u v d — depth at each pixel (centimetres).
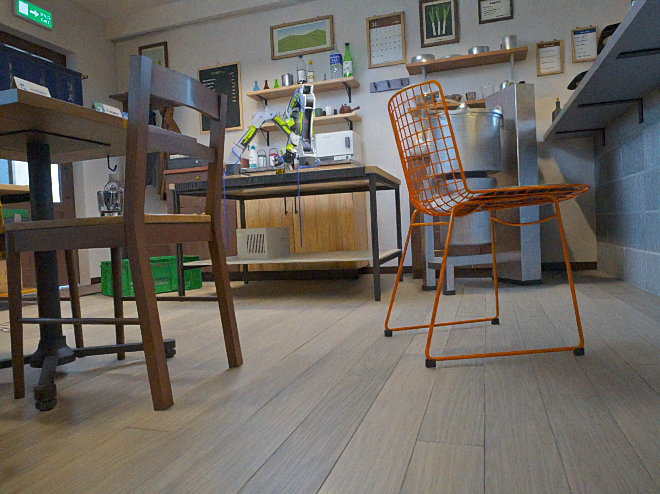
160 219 117.7
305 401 110.9
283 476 77.3
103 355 164.0
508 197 137.5
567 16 345.2
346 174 251.1
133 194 108.2
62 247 115.1
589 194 346.9
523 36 355.0
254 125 282.9
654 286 228.5
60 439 95.7
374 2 387.6
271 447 88.0
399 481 74.1
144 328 109.2
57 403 117.2
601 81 202.2
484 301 235.6
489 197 137.6
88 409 112.2
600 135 322.1
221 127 139.9
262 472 79.0
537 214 286.3
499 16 358.6
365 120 394.9
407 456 82.1
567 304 215.8
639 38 153.8
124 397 119.7
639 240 248.6
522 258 284.5
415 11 378.1
